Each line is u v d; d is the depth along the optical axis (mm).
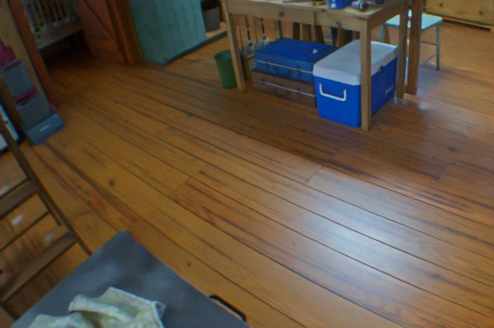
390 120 2436
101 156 2112
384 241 1659
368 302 1416
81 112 2571
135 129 2357
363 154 2152
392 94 2652
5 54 1984
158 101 2666
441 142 2253
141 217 1725
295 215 1773
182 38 3206
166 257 1537
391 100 2643
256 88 2732
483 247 1632
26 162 1093
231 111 2524
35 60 2345
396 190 1920
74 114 2550
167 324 521
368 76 2099
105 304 487
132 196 1835
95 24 3168
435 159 2124
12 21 2078
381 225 1734
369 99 2204
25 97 2221
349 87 2177
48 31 3079
